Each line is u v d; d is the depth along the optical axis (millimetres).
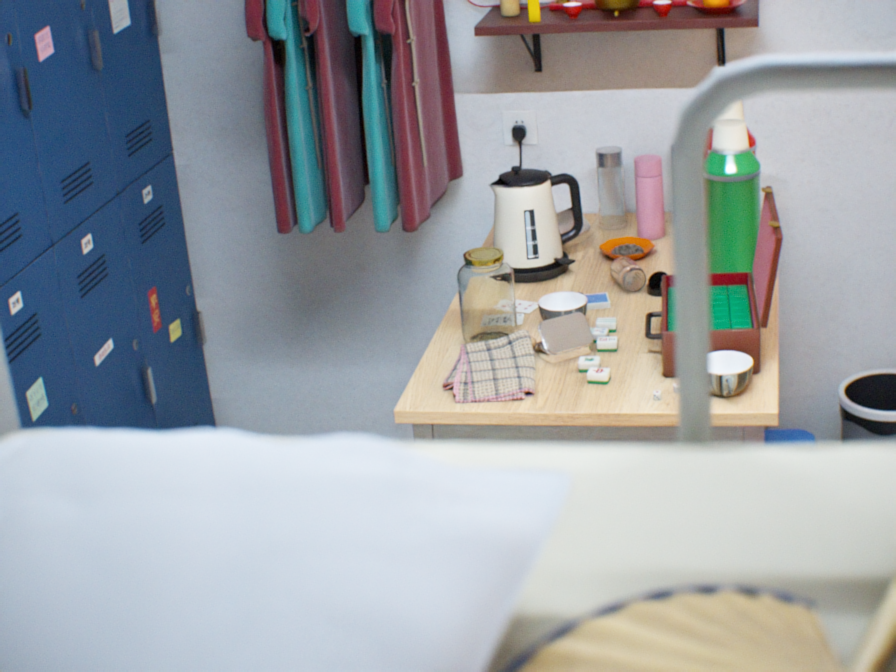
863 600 712
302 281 3873
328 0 3198
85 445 735
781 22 3396
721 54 3396
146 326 3599
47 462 721
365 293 3847
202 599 587
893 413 3343
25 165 3004
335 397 3969
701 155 866
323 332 3910
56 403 3116
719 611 697
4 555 619
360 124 3535
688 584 744
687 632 684
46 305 3086
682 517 811
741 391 2594
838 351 3635
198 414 3914
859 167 3470
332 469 699
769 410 2525
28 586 595
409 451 749
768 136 3493
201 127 3787
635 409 2582
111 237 3413
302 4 3096
